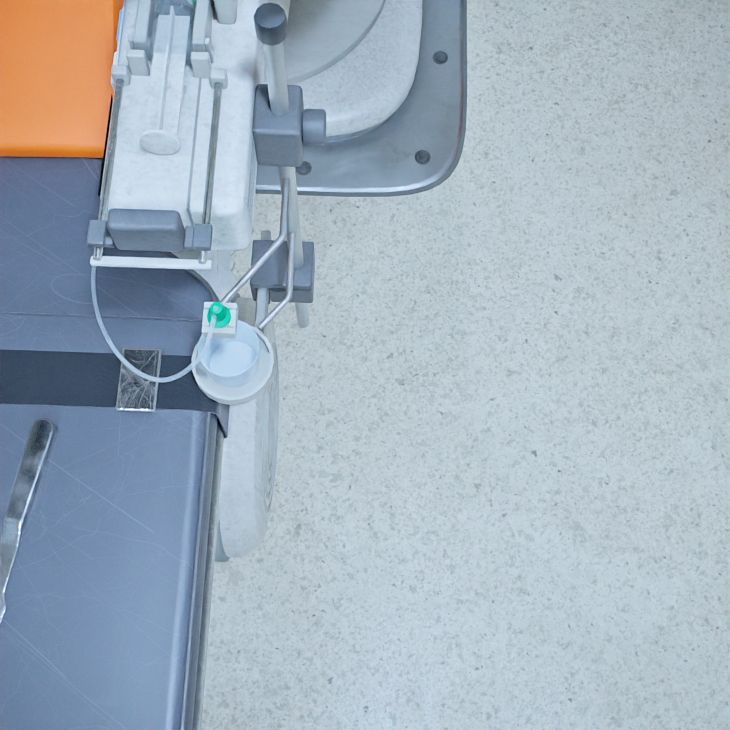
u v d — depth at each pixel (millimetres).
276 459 1617
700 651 1687
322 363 1843
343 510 1753
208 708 1640
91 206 956
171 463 874
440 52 2063
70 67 946
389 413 1814
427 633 1687
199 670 872
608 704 1656
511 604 1706
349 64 1951
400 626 1690
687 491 1778
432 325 1873
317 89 1931
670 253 1934
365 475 1775
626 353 1863
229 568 1716
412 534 1742
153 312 921
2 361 899
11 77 945
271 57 691
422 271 1909
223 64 756
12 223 946
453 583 1716
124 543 849
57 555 845
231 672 1659
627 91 2054
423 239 1932
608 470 1788
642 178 1987
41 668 815
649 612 1707
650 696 1662
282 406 1814
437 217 1948
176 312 922
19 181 961
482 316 1881
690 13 2123
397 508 1757
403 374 1839
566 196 1970
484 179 1978
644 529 1754
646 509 1766
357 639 1681
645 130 2024
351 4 1967
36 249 938
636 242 1940
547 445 1801
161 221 665
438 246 1927
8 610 829
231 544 1400
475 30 2096
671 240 1943
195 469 876
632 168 1994
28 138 950
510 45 2085
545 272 1914
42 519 855
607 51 2086
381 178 1967
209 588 901
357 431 1801
